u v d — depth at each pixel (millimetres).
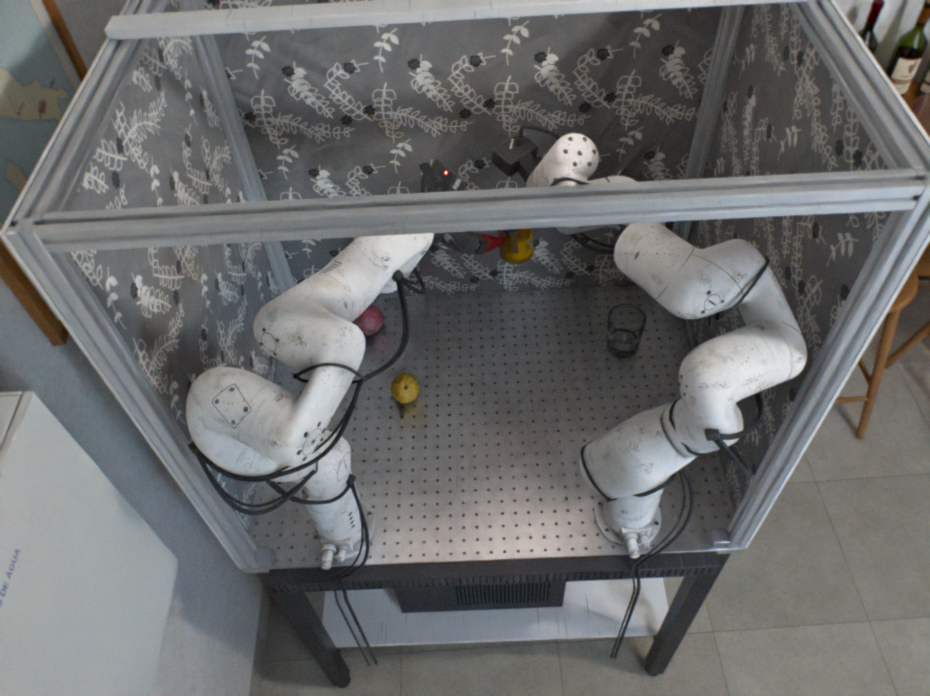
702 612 2167
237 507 1020
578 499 1450
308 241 1664
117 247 753
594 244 1691
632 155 1502
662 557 1371
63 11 1270
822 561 2246
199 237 747
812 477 2424
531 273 1759
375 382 1652
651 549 1379
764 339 929
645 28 1293
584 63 1342
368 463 1522
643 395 1597
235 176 1458
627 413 1570
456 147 1477
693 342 1639
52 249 753
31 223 745
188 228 736
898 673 2037
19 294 1075
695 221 1581
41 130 1158
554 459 1508
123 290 977
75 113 864
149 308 1052
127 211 748
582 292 1793
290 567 1390
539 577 1386
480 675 2086
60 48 1232
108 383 932
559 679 2070
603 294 1786
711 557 1367
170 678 1515
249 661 2020
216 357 1308
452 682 2078
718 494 1443
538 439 1540
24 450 850
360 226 745
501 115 1422
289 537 1428
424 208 729
